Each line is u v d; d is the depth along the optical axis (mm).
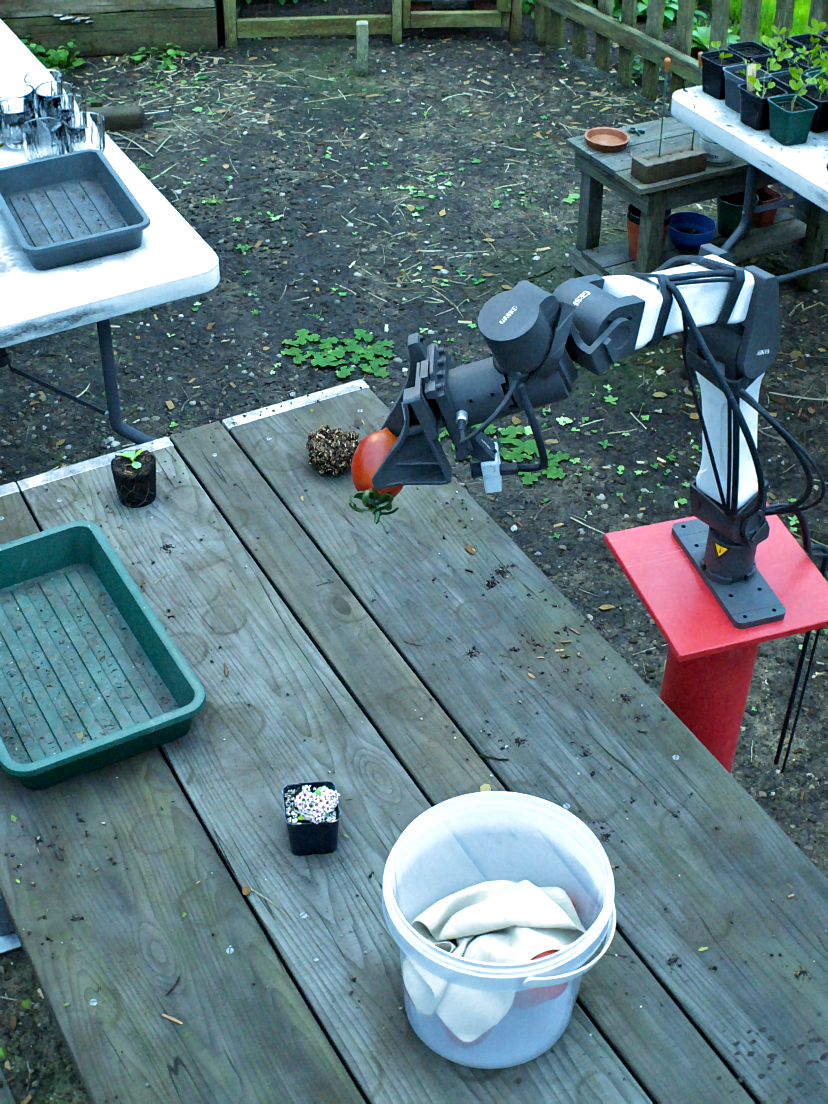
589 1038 1334
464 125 4928
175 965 1405
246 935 1436
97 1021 1350
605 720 1669
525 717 1675
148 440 2879
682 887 1475
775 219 4070
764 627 1764
